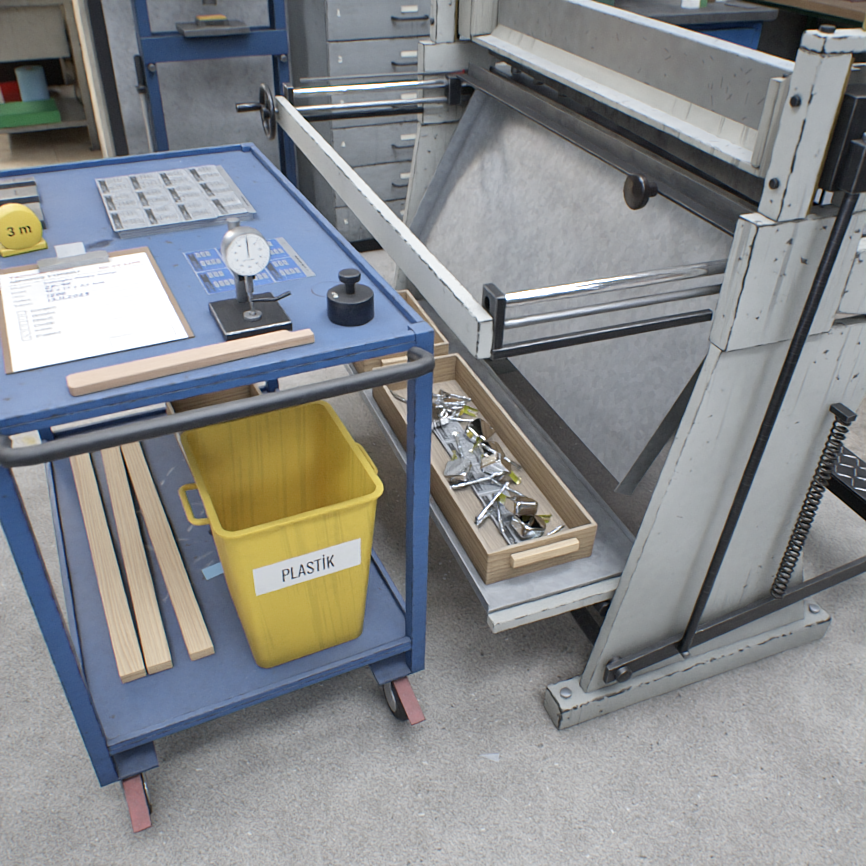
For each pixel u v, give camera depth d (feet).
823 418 4.342
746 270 3.502
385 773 4.740
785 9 11.515
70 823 4.432
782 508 4.674
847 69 3.111
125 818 4.467
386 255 10.701
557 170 5.603
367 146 9.895
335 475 4.677
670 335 4.474
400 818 4.520
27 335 3.468
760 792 4.701
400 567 6.101
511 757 4.847
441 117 6.673
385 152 10.038
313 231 4.506
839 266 3.700
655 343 4.553
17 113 13.170
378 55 9.362
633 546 4.457
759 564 4.919
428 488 4.056
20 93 14.263
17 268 4.005
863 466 5.867
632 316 4.741
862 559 5.237
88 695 3.815
